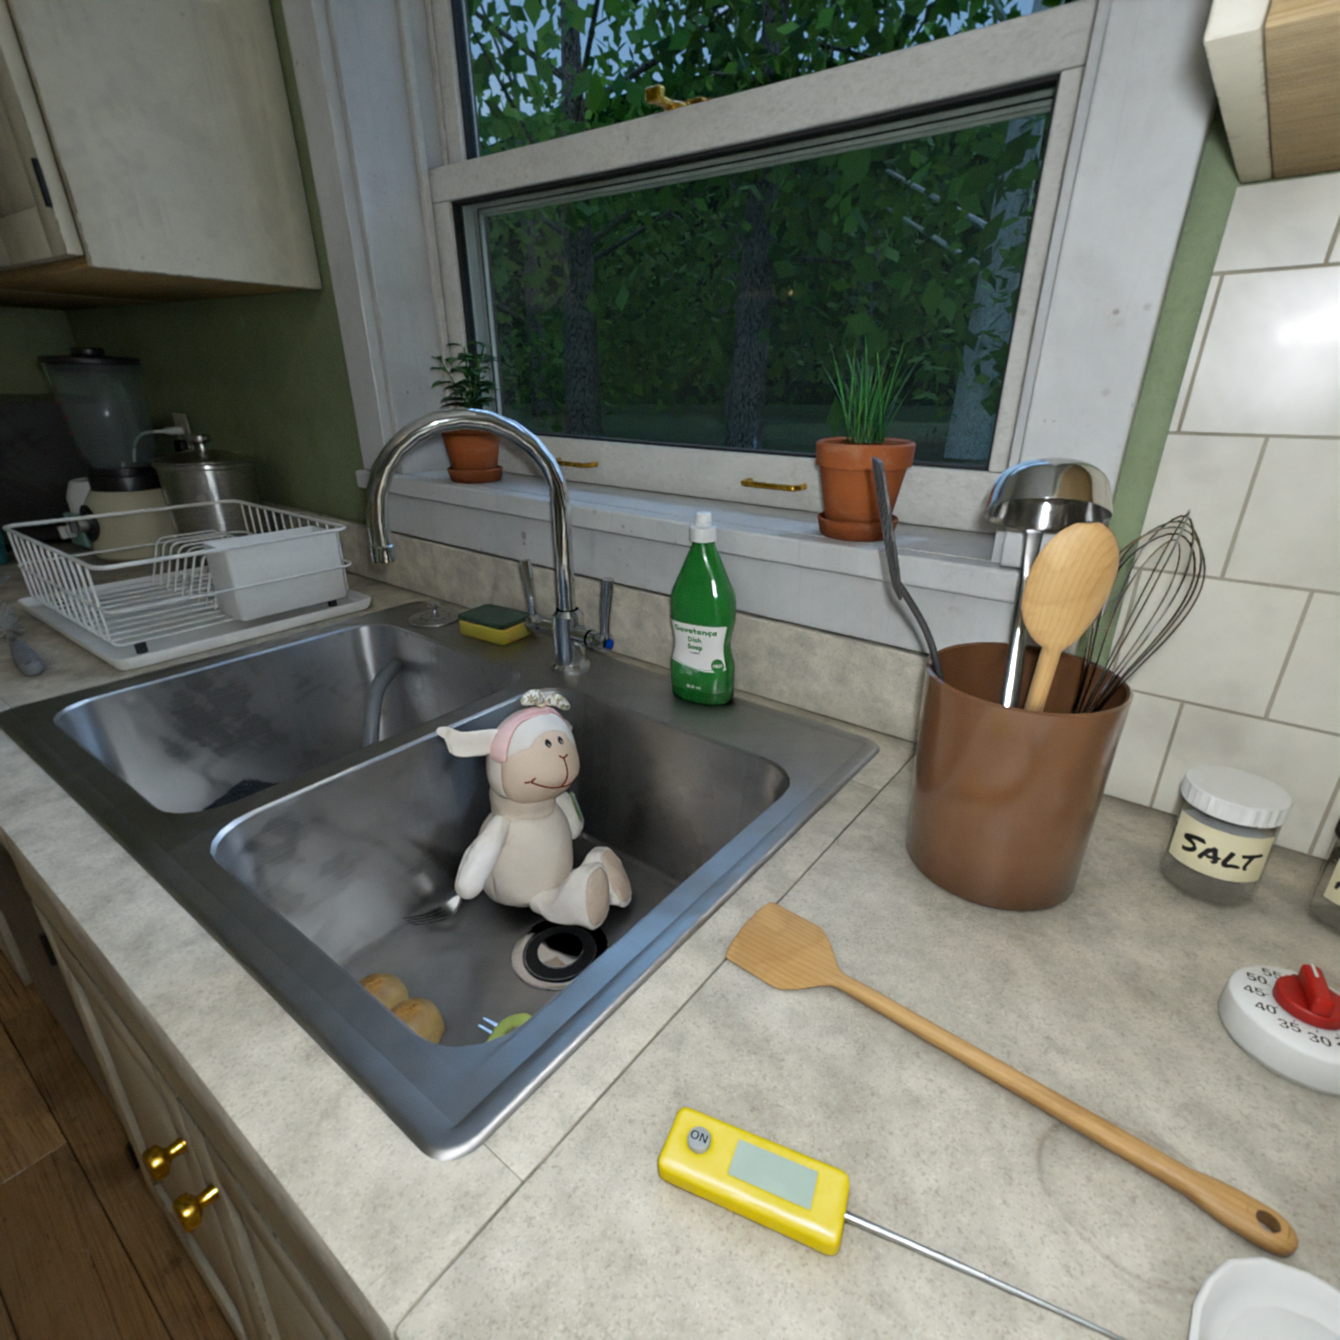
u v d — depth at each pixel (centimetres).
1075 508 55.5
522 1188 35.9
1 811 66.0
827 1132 38.4
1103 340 56.8
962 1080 41.2
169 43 99.0
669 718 82.3
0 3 87.8
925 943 50.7
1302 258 50.2
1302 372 51.8
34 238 101.3
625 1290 32.0
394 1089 40.2
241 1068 42.0
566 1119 39.0
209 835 62.0
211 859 59.0
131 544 143.9
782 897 55.3
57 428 155.9
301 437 139.8
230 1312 94.1
